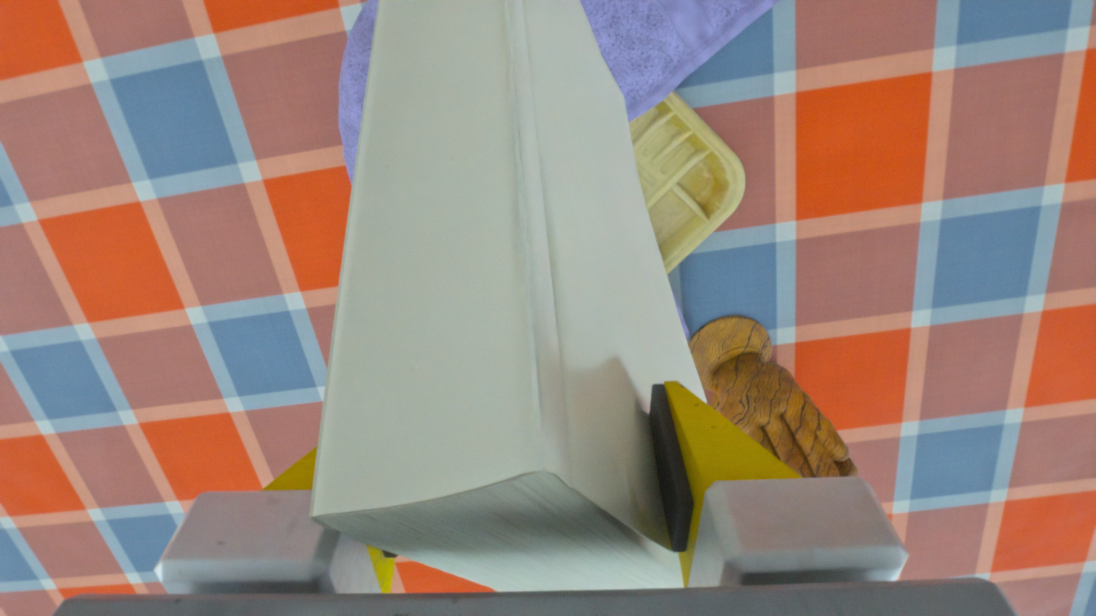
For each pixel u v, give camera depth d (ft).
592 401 0.245
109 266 1.280
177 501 1.542
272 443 1.453
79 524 1.592
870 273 1.220
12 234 1.258
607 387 0.276
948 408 1.341
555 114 0.349
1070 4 1.008
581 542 0.262
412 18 0.352
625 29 0.982
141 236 1.249
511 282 0.217
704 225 1.141
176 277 1.284
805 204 1.169
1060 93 1.066
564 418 0.204
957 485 1.426
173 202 1.216
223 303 1.305
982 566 1.528
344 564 0.222
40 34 1.093
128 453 1.485
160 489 1.528
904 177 1.140
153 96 1.132
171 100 1.134
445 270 0.241
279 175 1.186
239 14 1.069
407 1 0.364
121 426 1.452
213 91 1.125
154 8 1.069
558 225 0.275
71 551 1.635
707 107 1.104
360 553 0.241
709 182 1.152
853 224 1.181
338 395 0.223
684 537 0.275
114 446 1.478
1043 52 1.040
